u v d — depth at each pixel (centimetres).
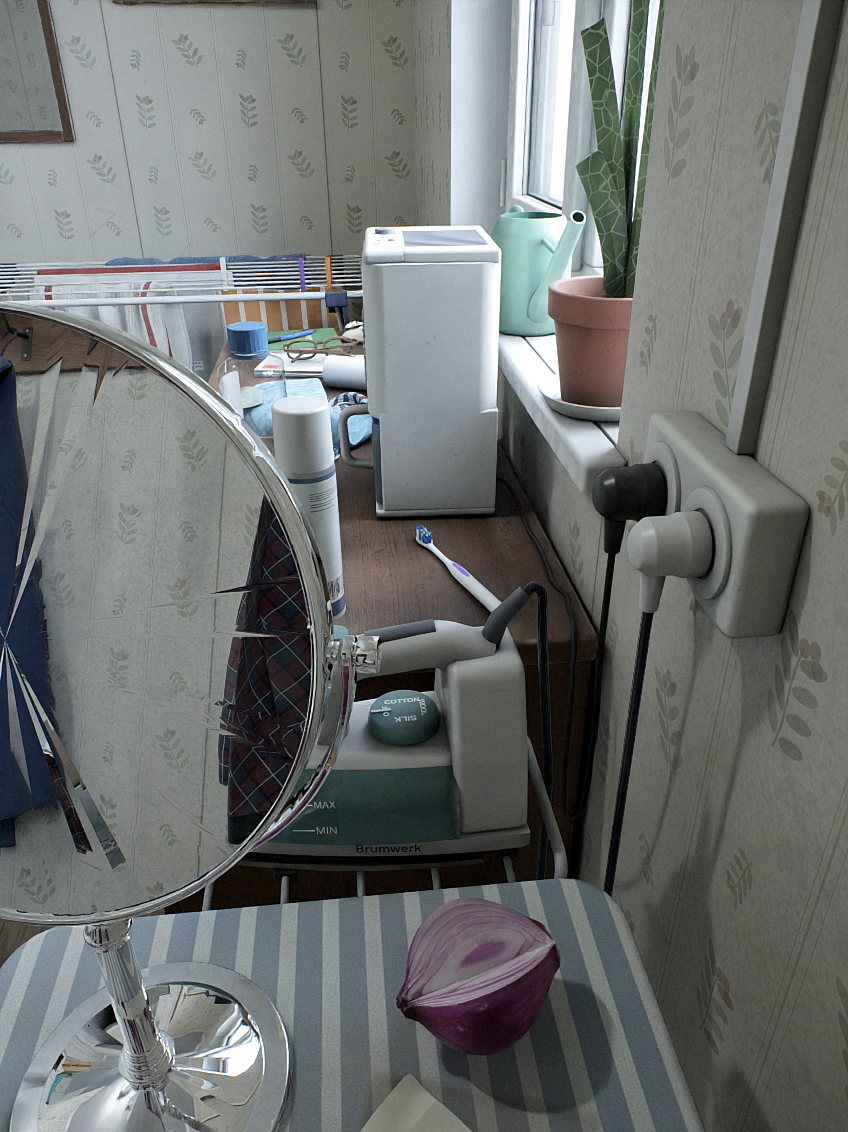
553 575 83.1
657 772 64.9
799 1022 45.1
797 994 45.2
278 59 213.6
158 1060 37.8
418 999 39.6
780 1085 47.7
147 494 24.6
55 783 27.3
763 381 44.2
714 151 49.0
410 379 86.3
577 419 75.9
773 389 43.9
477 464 91.4
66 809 27.4
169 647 25.7
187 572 25.0
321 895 88.1
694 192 52.0
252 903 87.5
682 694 58.9
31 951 46.5
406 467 91.2
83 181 222.5
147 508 24.7
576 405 74.0
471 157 157.4
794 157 38.9
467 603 78.6
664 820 64.0
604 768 79.4
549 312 74.3
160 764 26.6
